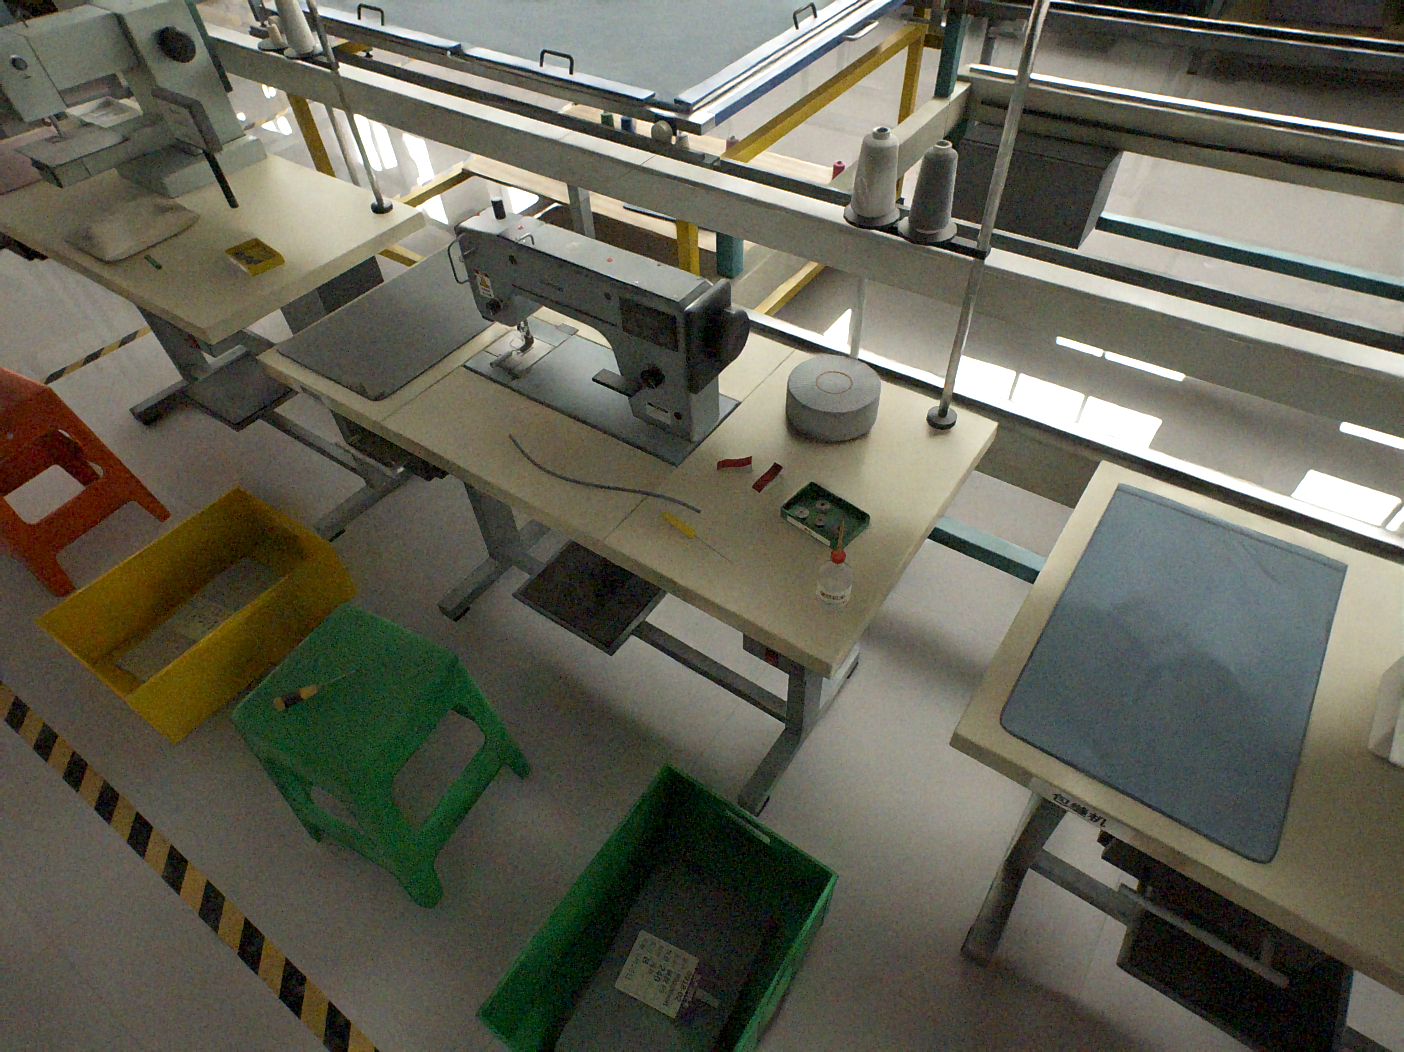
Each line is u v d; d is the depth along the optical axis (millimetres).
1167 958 1354
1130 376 2581
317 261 1744
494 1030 1275
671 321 1154
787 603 1102
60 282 3180
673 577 1139
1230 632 1043
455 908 1589
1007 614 1996
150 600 2039
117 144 1852
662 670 1925
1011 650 1040
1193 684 995
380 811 1366
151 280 1712
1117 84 4065
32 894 1644
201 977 1530
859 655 1894
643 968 1457
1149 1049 1401
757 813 1677
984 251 1104
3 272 3239
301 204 1917
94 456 2109
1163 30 2345
